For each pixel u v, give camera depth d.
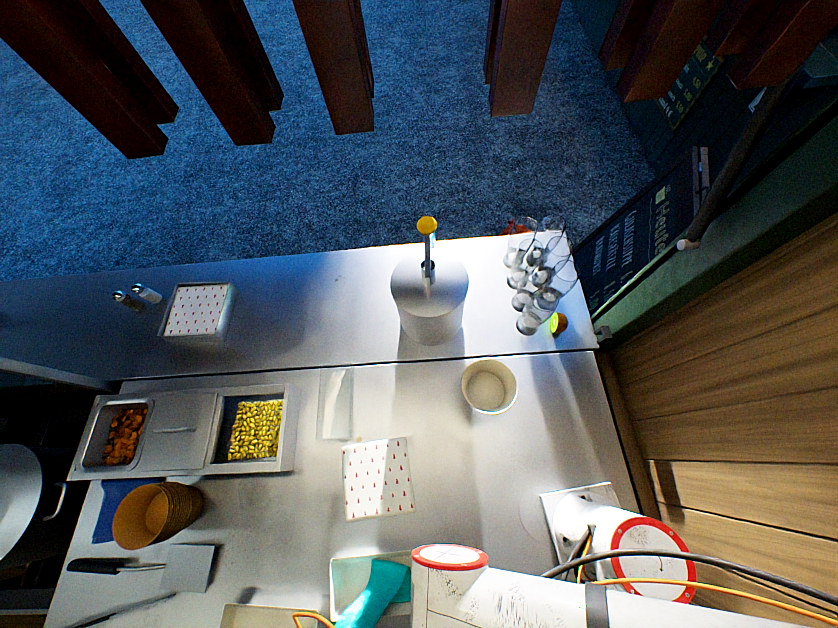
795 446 0.445
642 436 0.778
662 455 0.713
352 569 0.688
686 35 0.145
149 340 0.964
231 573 0.706
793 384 0.442
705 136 1.775
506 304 0.906
